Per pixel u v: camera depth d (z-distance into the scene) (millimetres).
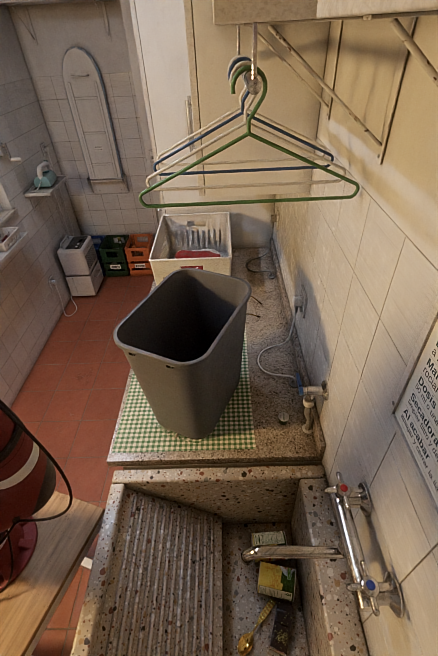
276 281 1691
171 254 1928
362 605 559
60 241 3092
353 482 761
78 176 3189
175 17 1347
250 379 1229
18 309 2438
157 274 1499
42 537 943
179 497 1050
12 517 671
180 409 937
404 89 496
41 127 2844
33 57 2643
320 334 988
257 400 1159
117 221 3462
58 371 2545
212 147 974
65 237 3058
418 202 469
